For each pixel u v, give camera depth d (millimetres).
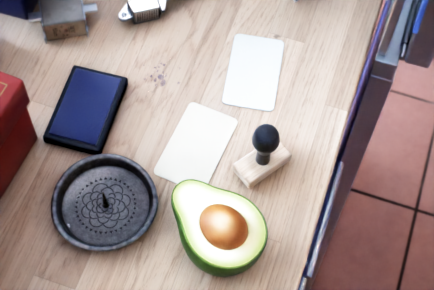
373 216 1779
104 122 845
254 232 751
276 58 909
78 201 808
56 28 896
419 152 1865
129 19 917
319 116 874
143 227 784
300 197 824
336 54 916
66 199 809
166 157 841
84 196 811
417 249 1743
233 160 843
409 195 1808
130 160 820
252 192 825
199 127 860
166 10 940
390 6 955
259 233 751
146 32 923
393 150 1865
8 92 747
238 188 827
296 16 942
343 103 883
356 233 1757
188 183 775
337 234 1754
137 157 841
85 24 902
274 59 908
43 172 828
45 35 901
